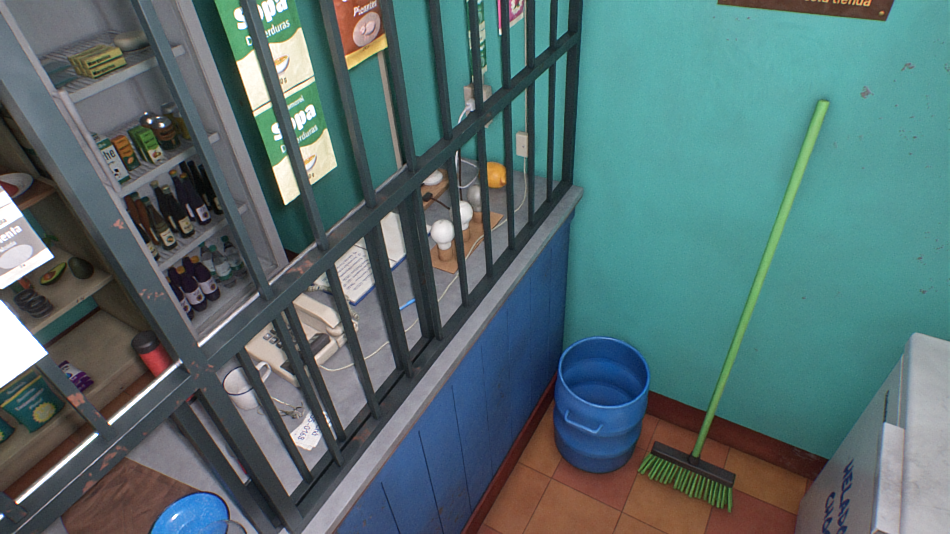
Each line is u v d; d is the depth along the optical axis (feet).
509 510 6.200
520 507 6.216
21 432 6.908
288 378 3.818
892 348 4.755
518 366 5.662
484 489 5.938
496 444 5.826
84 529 3.185
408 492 4.240
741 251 4.933
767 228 4.677
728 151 4.454
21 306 6.614
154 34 1.654
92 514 3.274
